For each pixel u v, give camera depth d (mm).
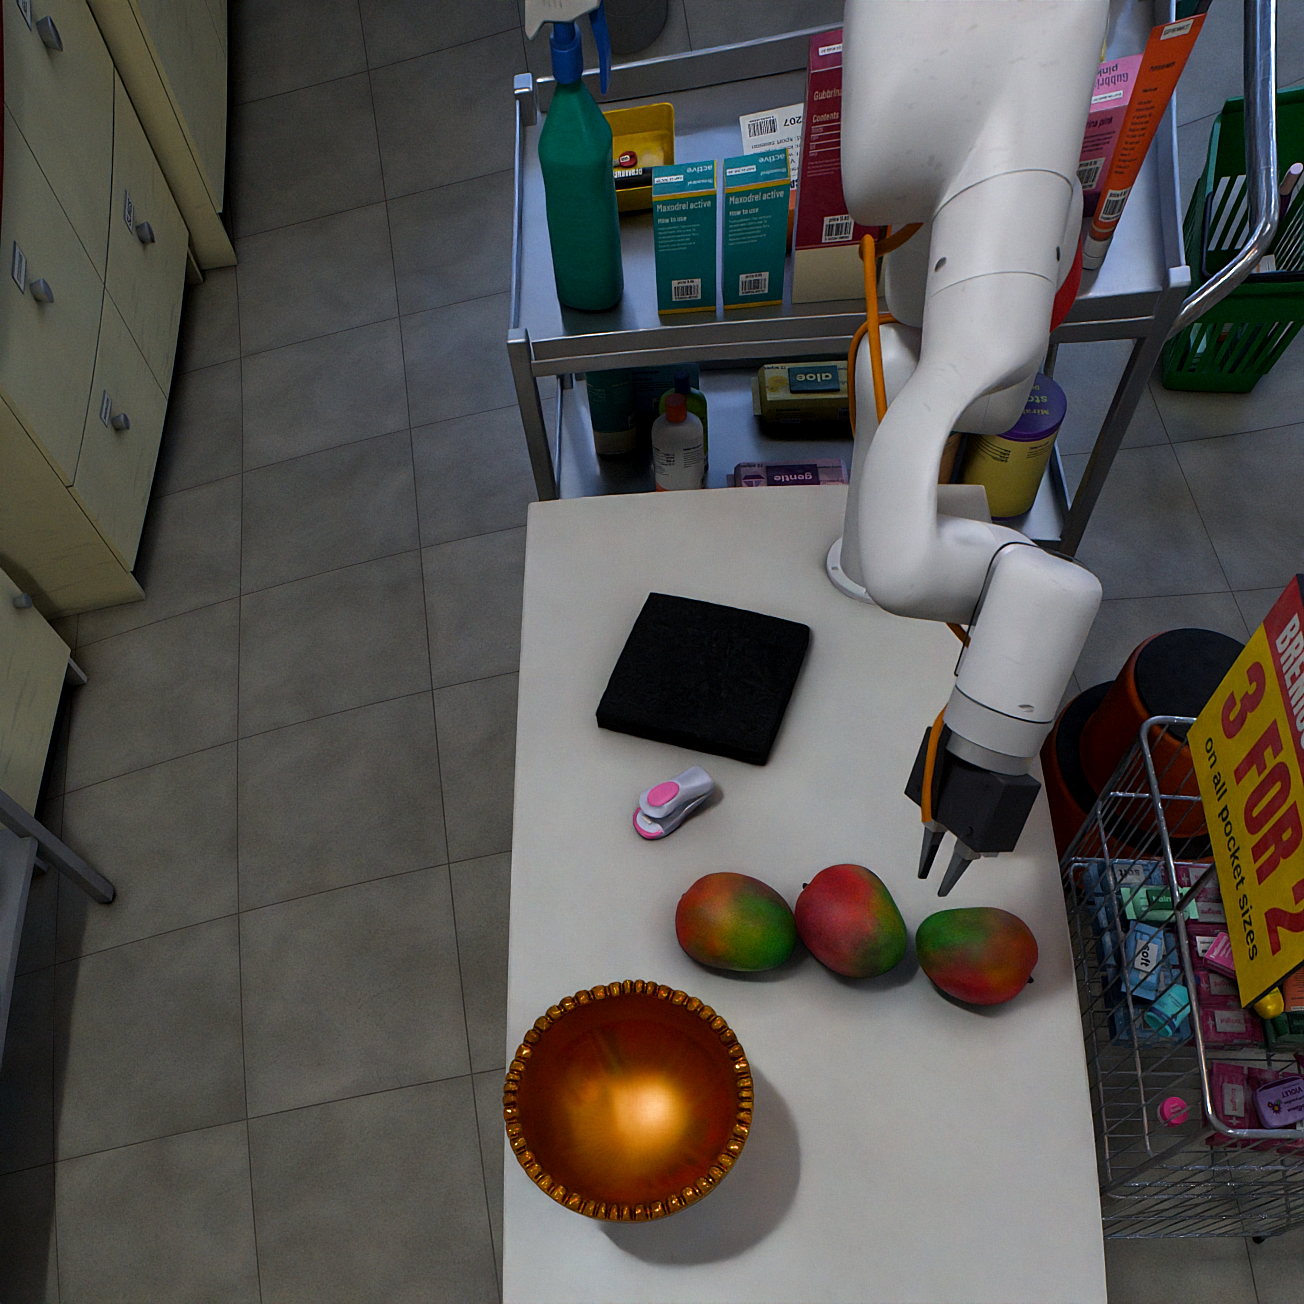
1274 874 761
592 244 937
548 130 863
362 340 2160
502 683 1948
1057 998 984
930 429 538
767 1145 989
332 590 2032
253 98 2318
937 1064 985
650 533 1110
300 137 2285
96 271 1811
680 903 965
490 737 1930
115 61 1928
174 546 2106
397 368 2132
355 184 2245
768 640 1041
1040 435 1141
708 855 1038
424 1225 1797
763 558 1091
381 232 2213
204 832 1963
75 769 2028
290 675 2004
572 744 1072
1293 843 726
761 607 1080
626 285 1014
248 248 2248
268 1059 1871
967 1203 964
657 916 1033
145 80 1948
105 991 1931
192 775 1989
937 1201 967
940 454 542
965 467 1242
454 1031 1843
